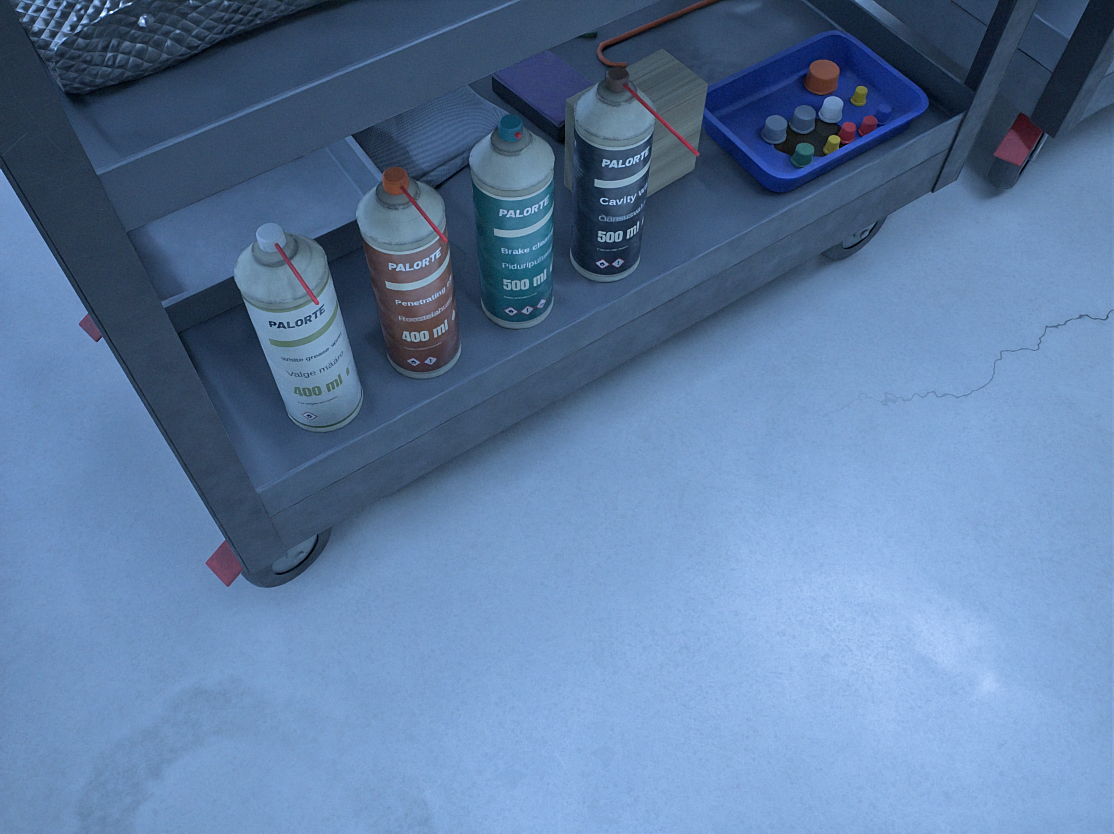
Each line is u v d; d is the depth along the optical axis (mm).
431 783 920
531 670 975
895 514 1064
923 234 1272
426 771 925
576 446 1108
